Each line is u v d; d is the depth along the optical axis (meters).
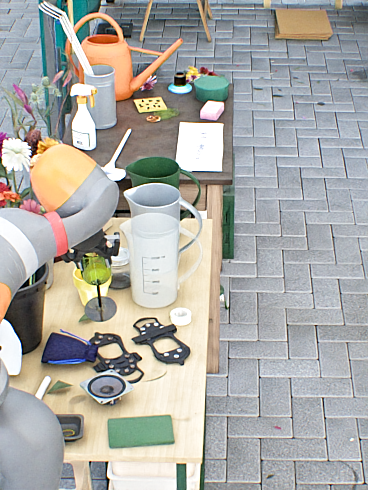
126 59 3.999
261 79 6.290
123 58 3.988
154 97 4.086
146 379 2.746
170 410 2.642
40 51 6.699
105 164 3.620
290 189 5.155
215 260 3.719
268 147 5.536
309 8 7.362
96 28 7.037
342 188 5.168
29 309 2.752
